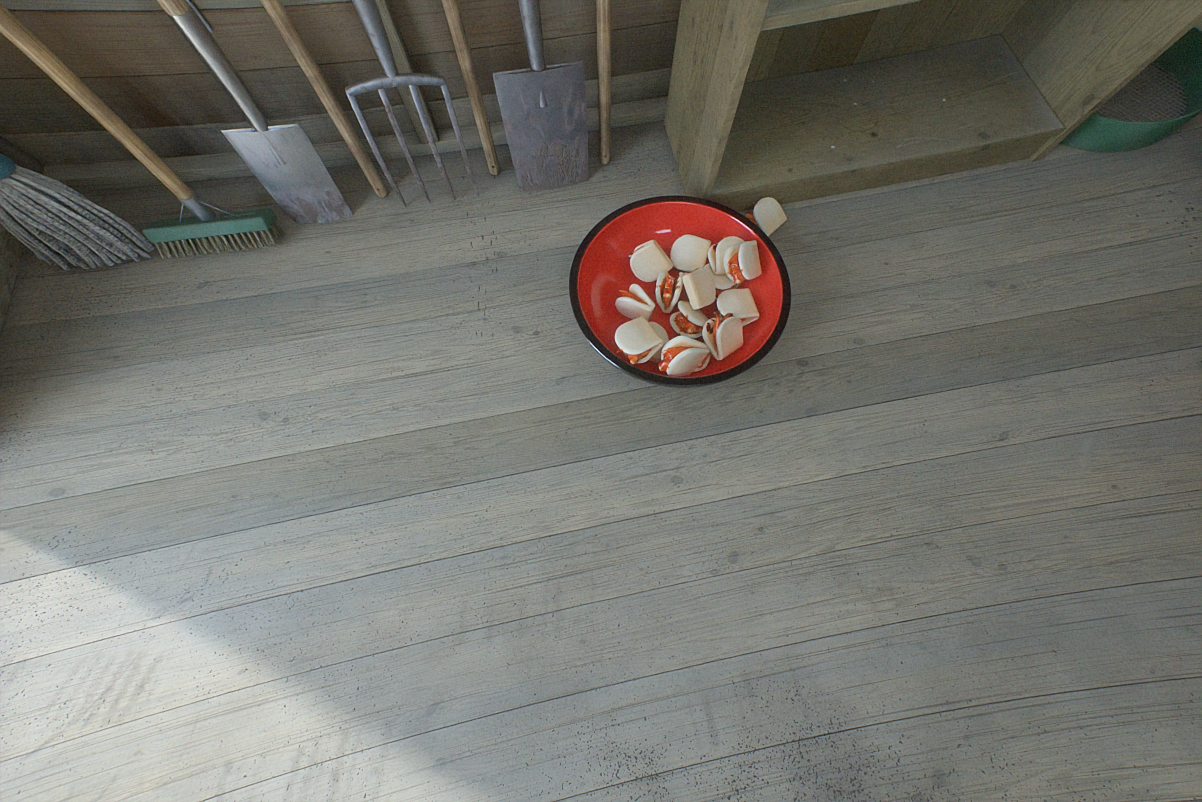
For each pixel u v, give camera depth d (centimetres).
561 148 117.0
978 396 106.6
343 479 100.1
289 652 89.3
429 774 83.0
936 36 128.5
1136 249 119.5
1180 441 103.4
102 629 91.1
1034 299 115.0
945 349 110.6
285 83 113.0
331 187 115.5
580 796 81.9
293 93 115.2
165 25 100.9
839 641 89.8
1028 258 119.0
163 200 124.5
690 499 98.6
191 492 99.3
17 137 116.9
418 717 85.7
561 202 125.3
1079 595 93.2
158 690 87.8
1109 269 117.6
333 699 86.8
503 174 128.5
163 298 114.8
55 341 110.8
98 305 114.0
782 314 99.4
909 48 129.6
